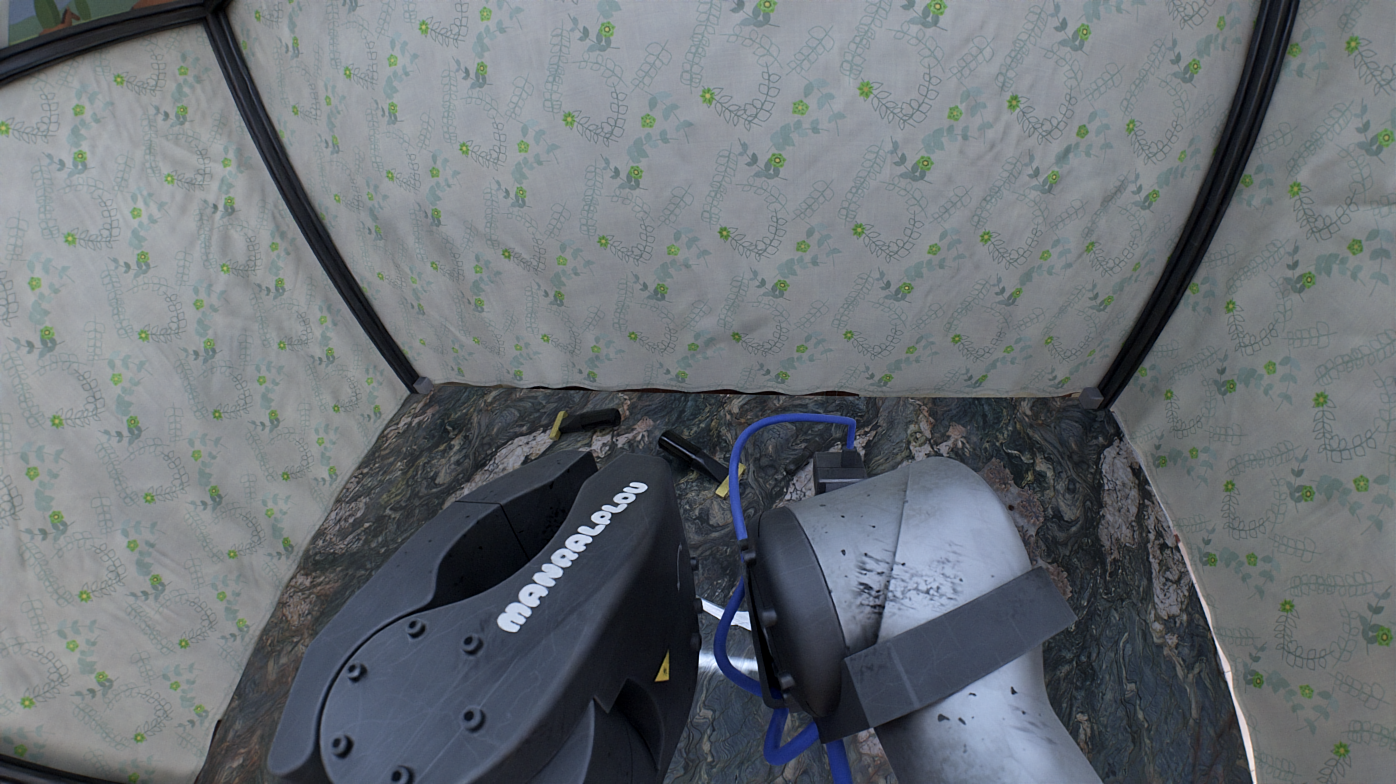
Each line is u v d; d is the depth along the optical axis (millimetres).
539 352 642
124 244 190
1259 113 185
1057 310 458
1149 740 202
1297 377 194
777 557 93
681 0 290
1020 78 285
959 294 472
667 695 92
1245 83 183
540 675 55
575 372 671
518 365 672
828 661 77
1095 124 290
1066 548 385
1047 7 230
